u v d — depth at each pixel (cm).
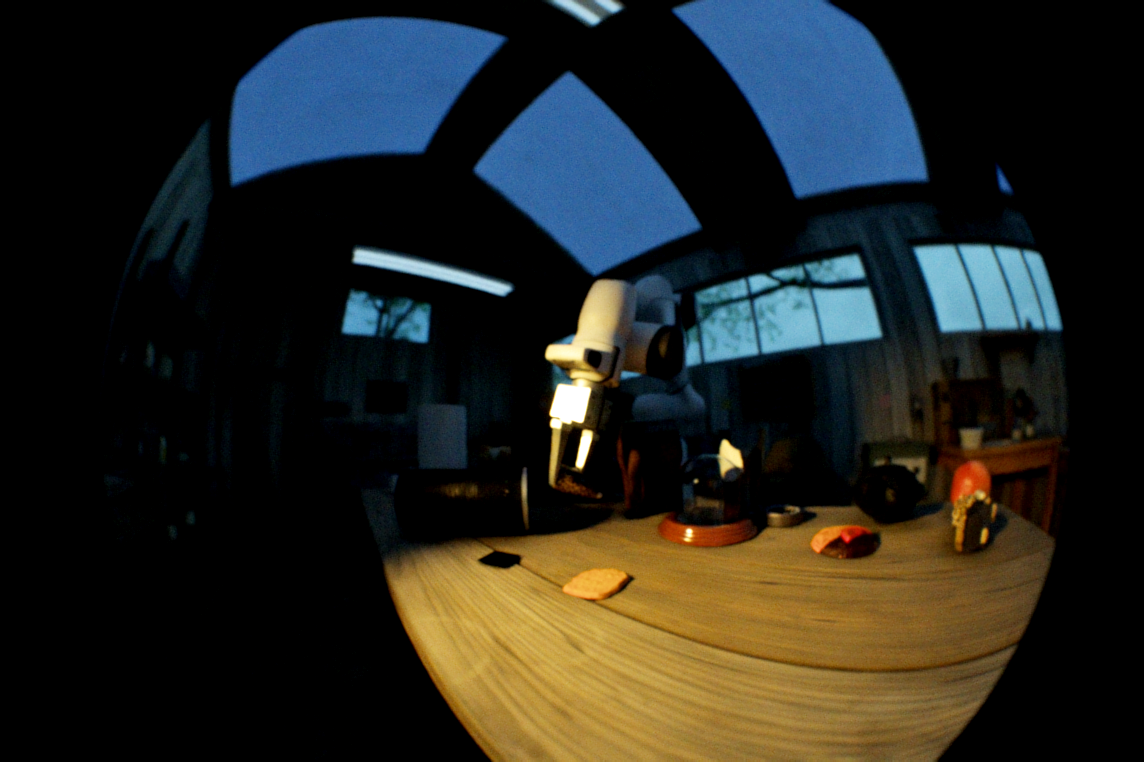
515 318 354.1
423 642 15.2
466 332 309.0
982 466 13.7
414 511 37.3
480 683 12.2
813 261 144.6
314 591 119.5
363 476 183.3
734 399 189.3
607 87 100.2
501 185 189.7
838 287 396.6
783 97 70.1
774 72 56.1
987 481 12.3
